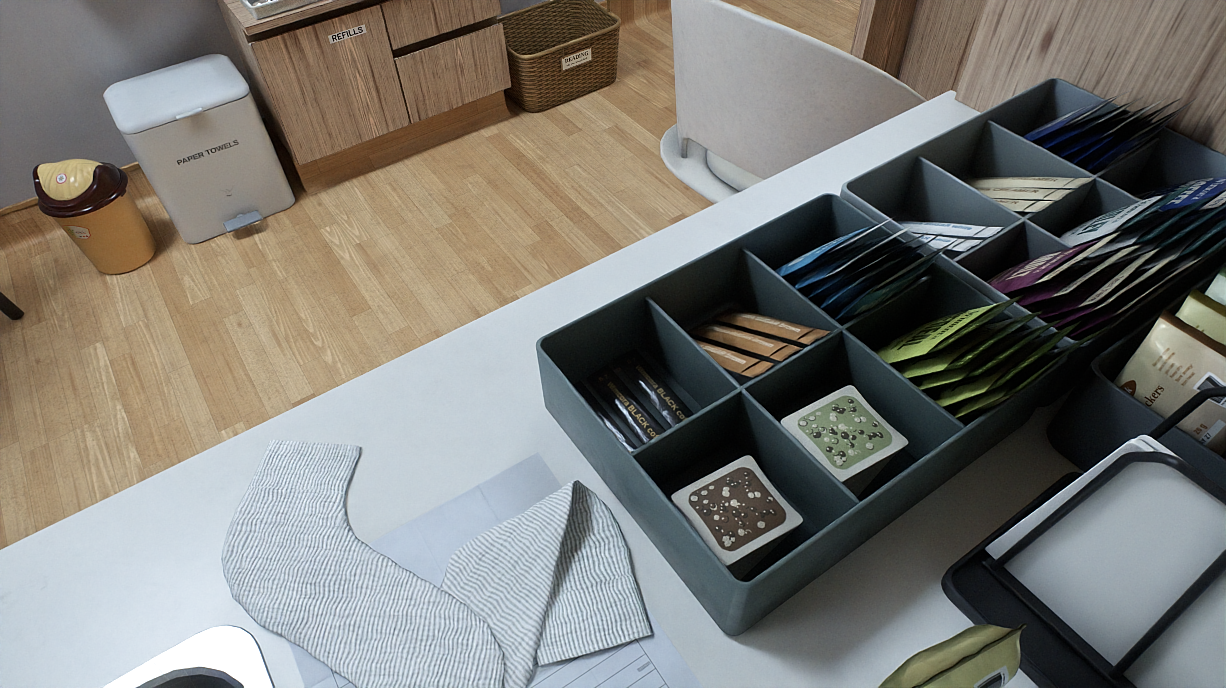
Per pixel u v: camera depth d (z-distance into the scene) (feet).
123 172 6.086
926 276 1.619
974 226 1.752
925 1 5.788
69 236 6.039
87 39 5.972
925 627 1.311
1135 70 1.908
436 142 7.392
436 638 1.307
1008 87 2.207
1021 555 1.298
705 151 4.760
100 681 1.304
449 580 1.378
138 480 4.990
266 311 5.973
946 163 2.013
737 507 1.369
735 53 3.450
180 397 5.436
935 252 1.480
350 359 5.612
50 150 6.296
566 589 1.366
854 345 1.517
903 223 1.907
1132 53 1.896
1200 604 1.044
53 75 5.991
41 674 1.315
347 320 5.876
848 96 3.339
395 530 1.468
